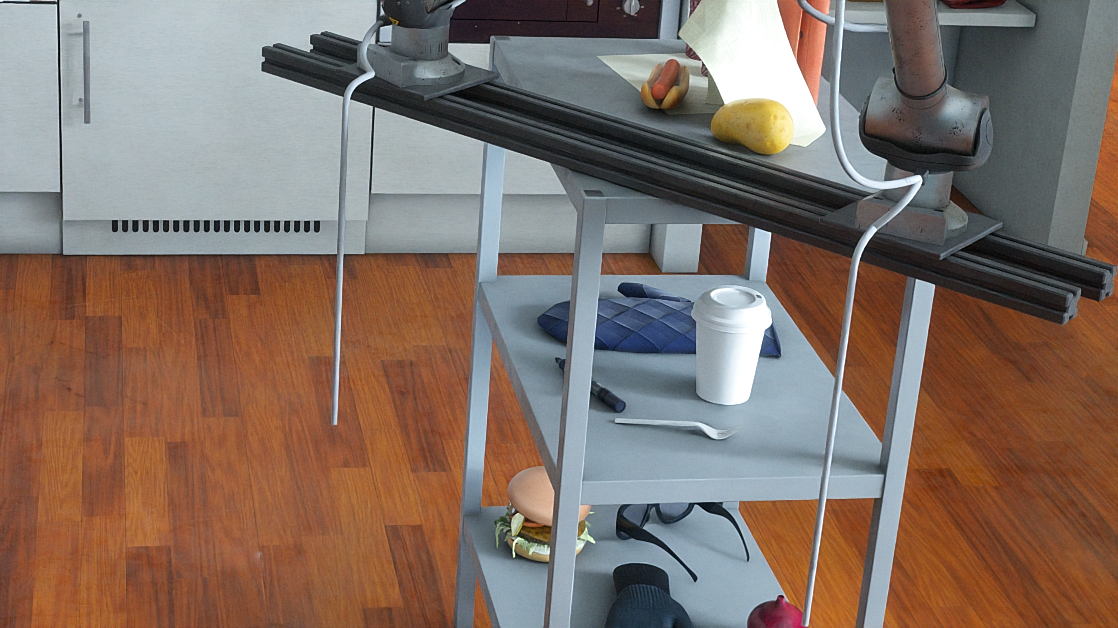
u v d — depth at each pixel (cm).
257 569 322.0
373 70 240.3
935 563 339.1
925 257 206.4
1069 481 369.3
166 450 355.3
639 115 249.5
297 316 410.0
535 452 364.5
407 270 435.5
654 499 238.5
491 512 301.7
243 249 436.0
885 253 209.6
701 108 253.7
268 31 413.9
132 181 420.7
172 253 433.5
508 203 443.9
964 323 431.4
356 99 246.1
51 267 423.3
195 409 370.1
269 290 420.7
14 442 353.9
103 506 336.3
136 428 361.8
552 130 232.4
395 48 243.7
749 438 248.9
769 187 225.6
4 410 364.4
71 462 349.0
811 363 270.0
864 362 409.7
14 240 427.3
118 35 408.8
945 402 395.6
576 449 233.9
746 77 244.9
